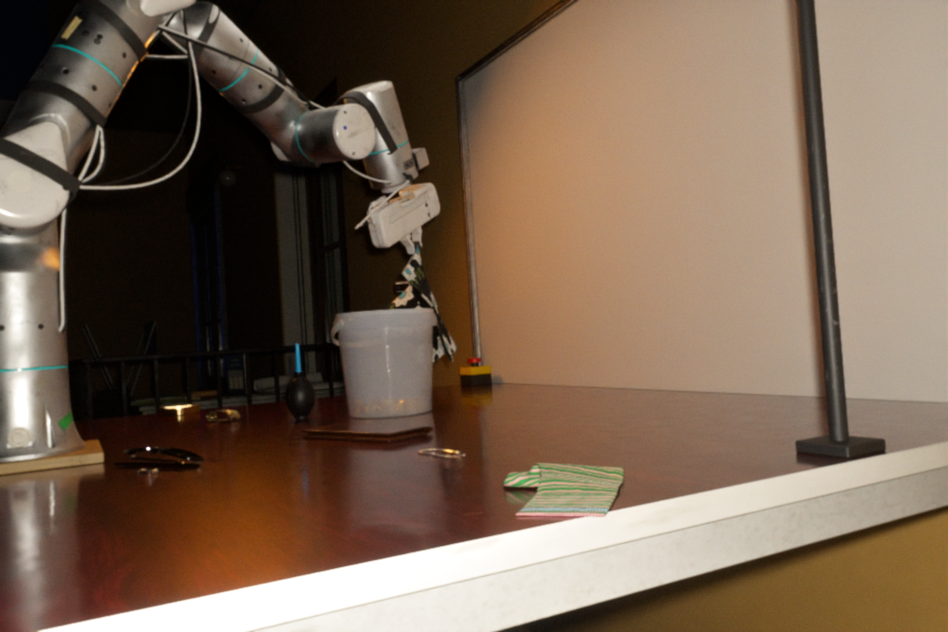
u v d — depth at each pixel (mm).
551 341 1980
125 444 1238
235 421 1526
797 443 770
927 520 1201
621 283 1722
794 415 1063
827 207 760
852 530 717
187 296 7282
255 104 1333
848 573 1326
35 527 646
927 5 1095
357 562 481
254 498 712
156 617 420
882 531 1268
